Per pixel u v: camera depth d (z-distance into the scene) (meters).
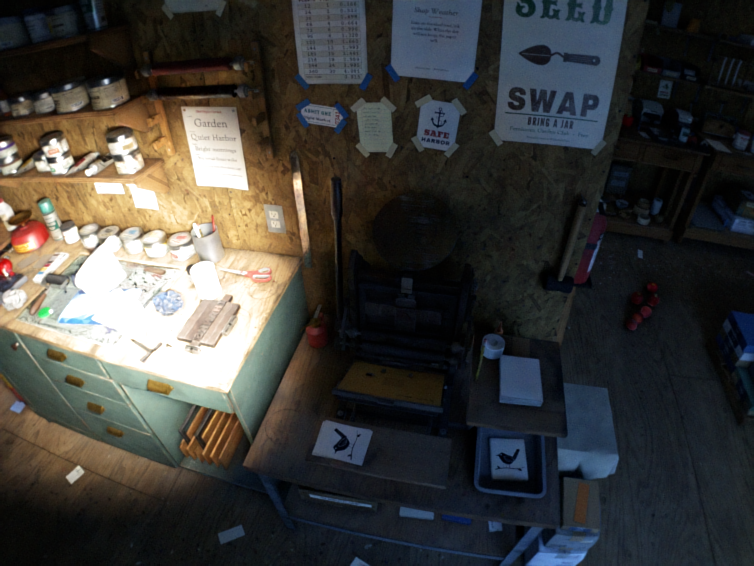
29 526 1.510
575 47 0.929
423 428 1.320
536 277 1.399
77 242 1.672
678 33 2.669
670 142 2.638
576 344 2.392
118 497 1.676
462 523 1.475
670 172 3.397
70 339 1.229
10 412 1.972
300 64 1.109
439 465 1.073
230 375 1.137
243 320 1.303
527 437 1.279
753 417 1.827
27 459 1.766
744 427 1.869
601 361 2.287
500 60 0.996
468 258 1.412
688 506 1.593
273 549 1.555
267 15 1.034
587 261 1.473
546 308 1.474
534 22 0.916
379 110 1.153
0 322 1.282
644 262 3.003
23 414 1.971
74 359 1.277
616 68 0.934
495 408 1.048
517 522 1.087
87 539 1.505
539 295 1.444
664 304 2.639
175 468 1.814
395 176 1.277
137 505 1.657
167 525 1.600
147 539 1.542
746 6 2.401
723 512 1.544
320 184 1.351
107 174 1.327
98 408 1.474
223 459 1.679
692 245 3.190
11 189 1.689
